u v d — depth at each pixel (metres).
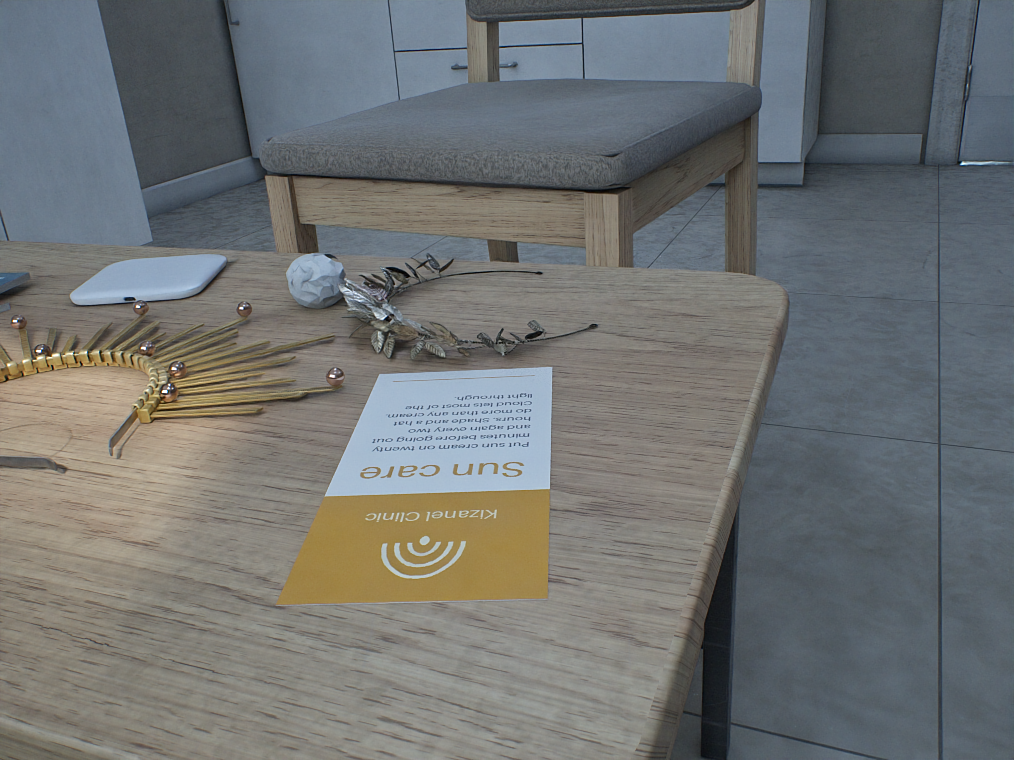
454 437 0.445
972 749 0.775
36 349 0.564
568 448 0.427
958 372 1.456
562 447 0.429
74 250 0.842
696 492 0.384
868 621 0.931
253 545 0.370
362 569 0.349
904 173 2.759
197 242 2.575
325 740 0.272
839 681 0.858
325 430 0.463
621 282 0.648
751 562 1.036
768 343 0.527
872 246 2.104
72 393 0.530
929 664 0.870
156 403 0.492
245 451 0.447
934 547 1.038
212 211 2.936
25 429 0.488
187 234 2.671
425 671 0.296
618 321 0.577
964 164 2.816
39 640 0.324
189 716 0.284
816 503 1.138
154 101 2.897
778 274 1.966
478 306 0.621
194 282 0.688
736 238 1.254
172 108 2.970
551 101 1.120
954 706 0.820
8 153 1.883
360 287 0.612
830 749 0.785
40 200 1.963
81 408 0.509
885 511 1.111
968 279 1.854
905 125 2.846
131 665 0.308
